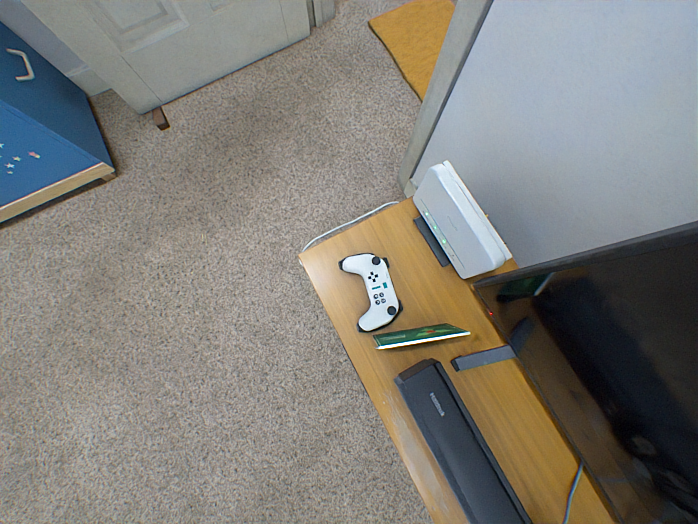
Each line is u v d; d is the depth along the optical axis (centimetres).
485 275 55.5
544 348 38.0
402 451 49.1
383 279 52.7
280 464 89.5
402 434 49.7
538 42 40.1
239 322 98.7
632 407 28.7
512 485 48.0
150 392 94.1
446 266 55.9
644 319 23.0
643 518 36.0
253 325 98.5
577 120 40.3
